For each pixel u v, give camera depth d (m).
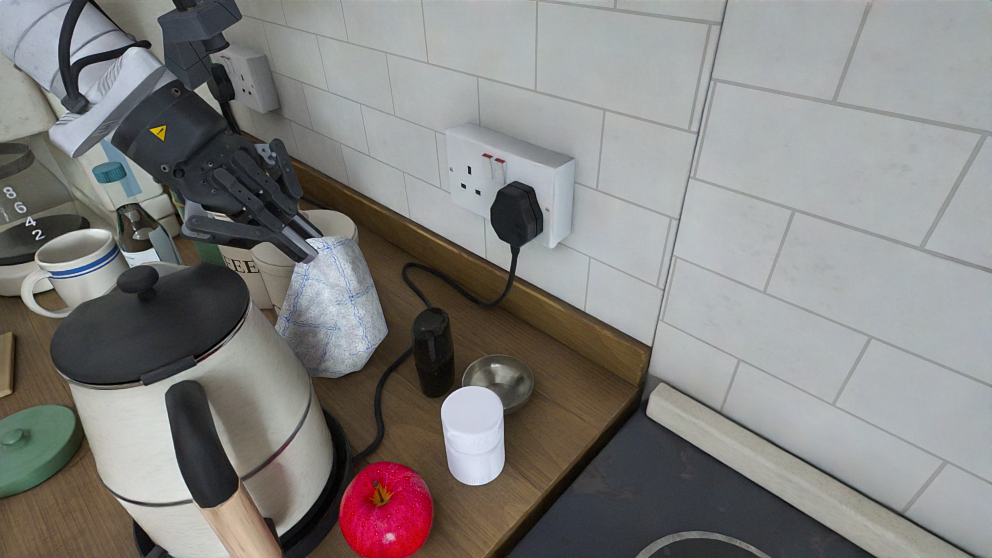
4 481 0.482
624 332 0.559
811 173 0.358
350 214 0.868
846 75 0.319
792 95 0.344
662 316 0.511
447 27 0.532
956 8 0.273
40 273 0.632
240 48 0.872
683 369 0.524
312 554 0.441
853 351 0.395
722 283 0.447
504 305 0.675
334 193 0.873
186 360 0.317
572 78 0.456
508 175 0.520
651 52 0.397
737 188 0.399
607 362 0.585
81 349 0.322
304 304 0.520
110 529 0.463
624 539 0.451
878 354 0.383
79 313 0.351
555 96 0.478
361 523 0.392
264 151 0.480
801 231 0.381
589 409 0.552
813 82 0.332
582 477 0.499
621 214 0.488
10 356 0.629
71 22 0.295
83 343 0.326
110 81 0.350
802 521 0.459
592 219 0.516
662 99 0.408
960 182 0.305
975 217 0.307
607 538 0.452
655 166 0.439
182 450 0.285
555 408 0.554
